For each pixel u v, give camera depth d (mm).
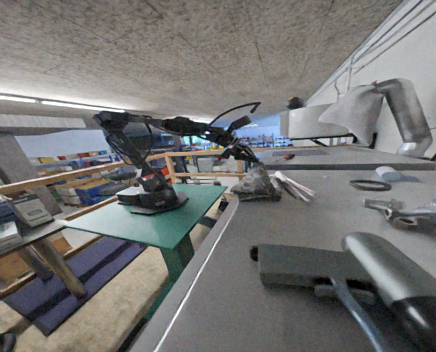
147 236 389
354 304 125
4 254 668
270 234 263
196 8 1001
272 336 132
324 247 224
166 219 464
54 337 795
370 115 816
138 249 1384
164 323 149
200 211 495
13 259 2326
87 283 1088
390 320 136
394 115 819
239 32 1276
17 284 1102
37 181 1217
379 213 295
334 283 148
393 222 266
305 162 785
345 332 131
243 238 259
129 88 2349
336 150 1071
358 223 271
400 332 128
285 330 136
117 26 1094
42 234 788
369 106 792
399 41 1126
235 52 1583
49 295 1023
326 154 944
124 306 916
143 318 189
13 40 1140
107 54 1420
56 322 856
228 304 160
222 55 1620
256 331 137
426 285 124
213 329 141
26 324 867
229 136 409
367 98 795
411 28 1024
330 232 255
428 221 260
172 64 1718
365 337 127
